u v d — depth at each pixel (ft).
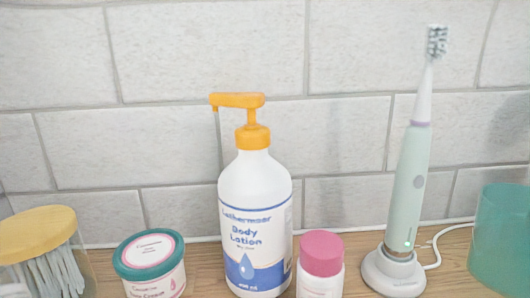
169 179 1.152
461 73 1.071
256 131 0.825
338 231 1.267
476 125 1.153
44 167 1.100
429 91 0.779
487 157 1.211
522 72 1.082
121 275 0.876
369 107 1.098
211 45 0.983
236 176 0.840
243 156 0.850
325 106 1.085
